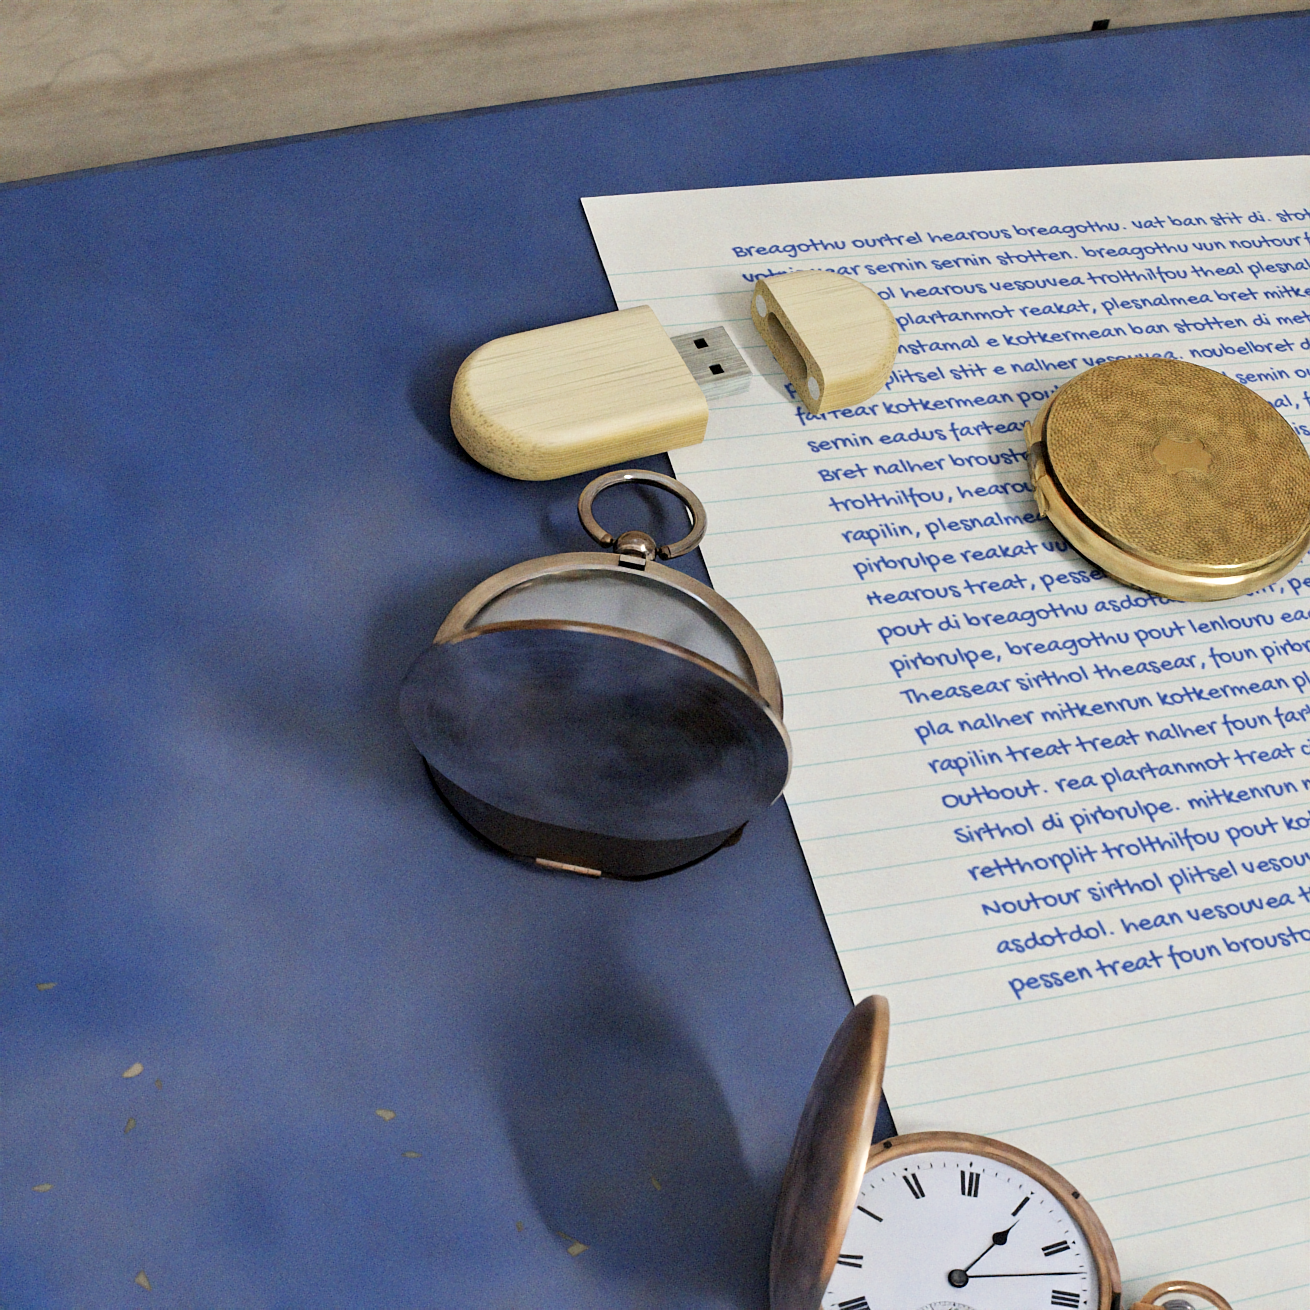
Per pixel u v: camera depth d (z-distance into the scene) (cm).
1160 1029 40.3
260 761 41.2
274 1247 36.4
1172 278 50.2
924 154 51.5
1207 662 44.7
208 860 40.0
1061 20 71.1
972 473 46.5
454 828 40.9
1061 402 46.4
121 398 45.2
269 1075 38.0
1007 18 70.4
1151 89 53.7
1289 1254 38.2
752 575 44.5
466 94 66.1
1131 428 46.2
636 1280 36.8
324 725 41.7
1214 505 45.4
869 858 41.5
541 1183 37.6
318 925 39.6
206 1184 36.8
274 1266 36.2
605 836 39.6
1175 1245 38.1
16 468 44.0
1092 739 43.4
